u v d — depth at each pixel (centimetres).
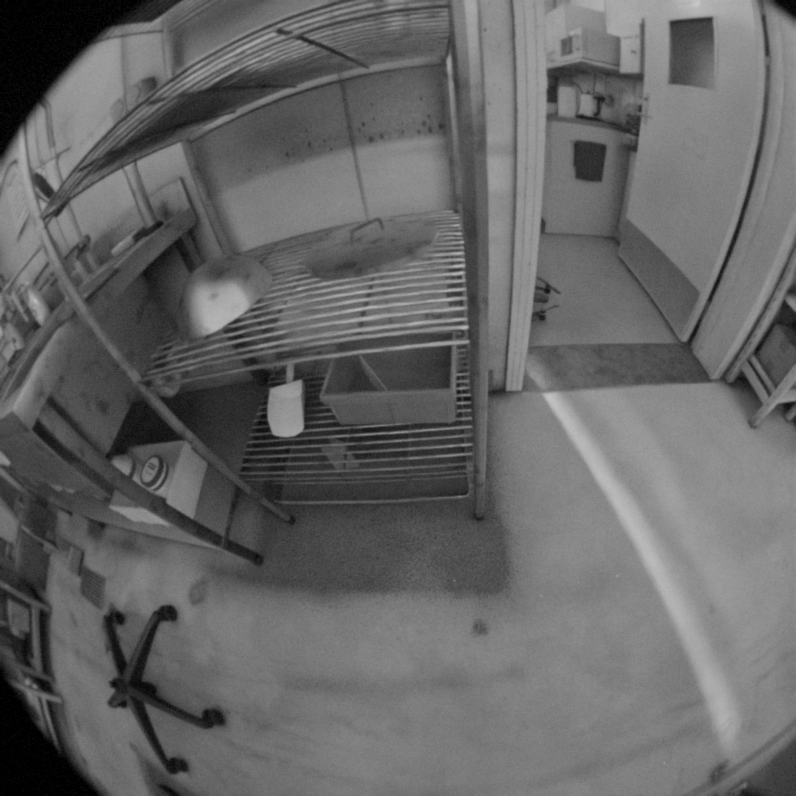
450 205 67.4
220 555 87.4
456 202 63.1
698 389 118.2
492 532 91.6
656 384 120.8
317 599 80.5
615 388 120.8
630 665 63.0
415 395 67.5
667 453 101.8
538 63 37.2
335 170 57.0
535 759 49.4
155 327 58.5
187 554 86.4
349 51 23.7
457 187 60.1
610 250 195.9
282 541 91.5
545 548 87.3
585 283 167.7
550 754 49.8
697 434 105.1
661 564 79.5
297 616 77.0
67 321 24.7
